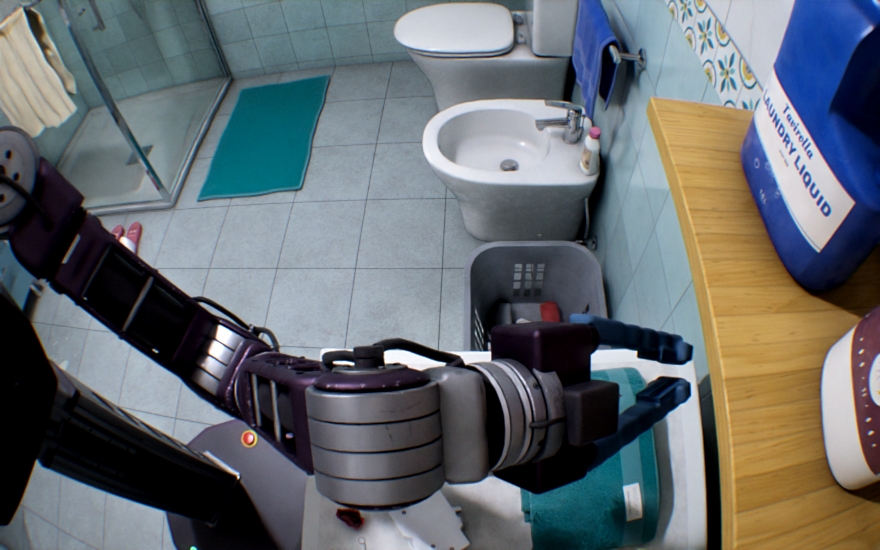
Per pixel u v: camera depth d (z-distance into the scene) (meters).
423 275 1.745
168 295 0.447
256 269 1.795
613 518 0.515
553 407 0.268
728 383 0.266
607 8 1.243
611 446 0.327
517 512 0.569
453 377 0.256
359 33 2.245
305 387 0.270
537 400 0.268
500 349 0.306
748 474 0.235
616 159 1.313
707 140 0.369
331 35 2.249
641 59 0.979
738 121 0.382
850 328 0.274
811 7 0.205
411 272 1.754
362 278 1.751
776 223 0.301
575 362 0.291
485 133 1.662
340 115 2.200
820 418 0.245
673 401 0.368
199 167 2.107
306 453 0.269
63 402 0.573
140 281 0.416
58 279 0.340
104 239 0.375
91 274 0.365
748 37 0.522
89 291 0.376
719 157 0.359
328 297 1.719
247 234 1.882
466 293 1.393
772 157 0.295
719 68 0.629
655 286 1.012
